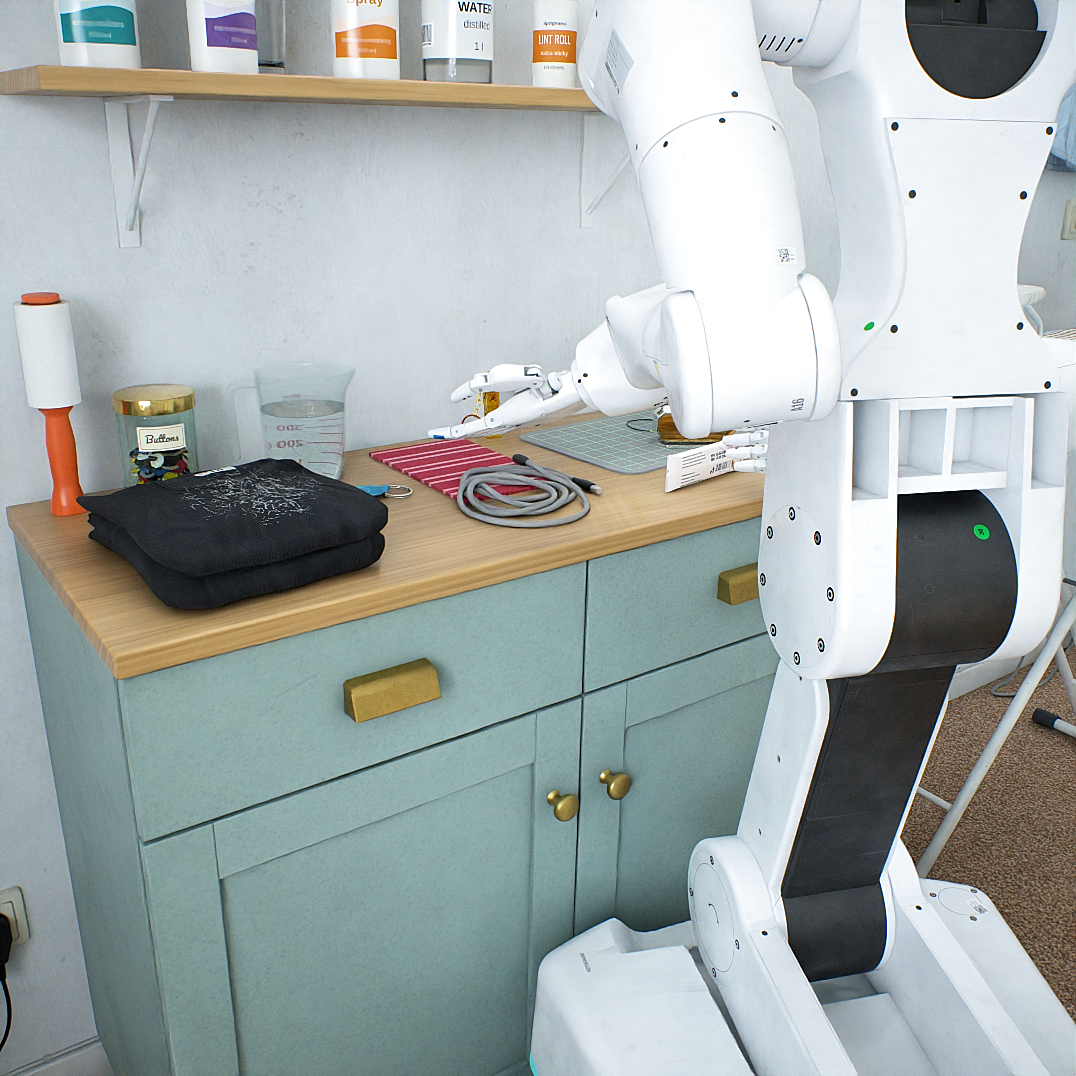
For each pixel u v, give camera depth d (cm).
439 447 136.9
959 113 76.9
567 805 114.9
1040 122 78.5
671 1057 102.0
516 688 109.6
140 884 93.7
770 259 60.9
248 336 125.9
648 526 112.3
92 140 110.1
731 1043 103.7
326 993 108.0
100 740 96.2
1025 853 193.3
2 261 108.6
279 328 127.8
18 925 130.1
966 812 205.0
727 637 126.9
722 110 61.7
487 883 116.7
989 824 201.5
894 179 77.4
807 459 84.8
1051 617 86.0
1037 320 169.9
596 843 124.2
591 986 110.4
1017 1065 91.4
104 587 94.6
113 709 88.5
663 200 63.0
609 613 114.2
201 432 126.0
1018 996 109.8
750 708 134.8
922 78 75.7
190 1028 98.6
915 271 79.0
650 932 126.0
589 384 100.9
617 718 119.9
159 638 85.3
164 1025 99.0
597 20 71.5
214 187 118.6
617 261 154.1
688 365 60.4
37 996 135.4
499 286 143.8
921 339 80.4
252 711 92.4
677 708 125.5
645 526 112.1
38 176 108.2
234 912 98.5
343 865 104.3
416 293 137.0
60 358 105.7
